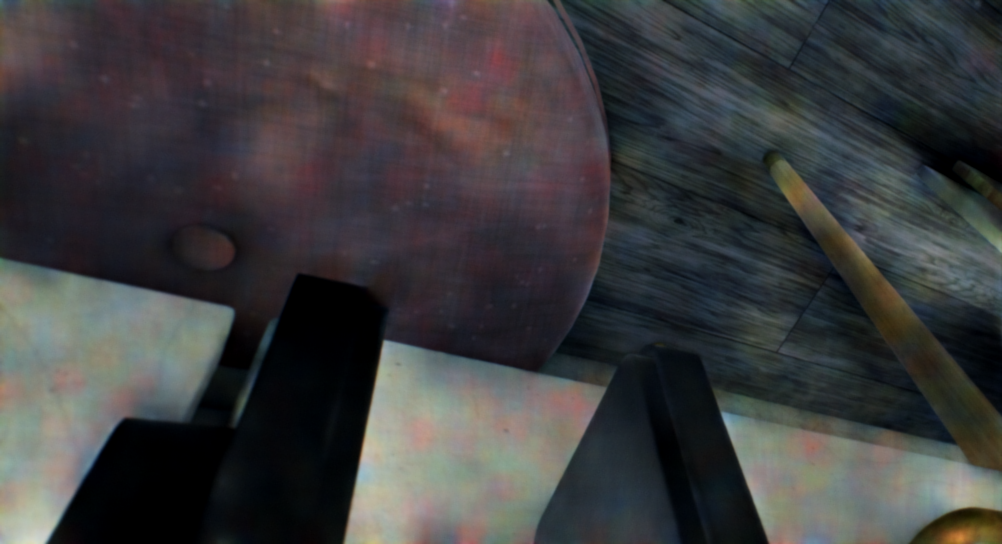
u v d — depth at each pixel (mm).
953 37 891
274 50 256
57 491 116
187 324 156
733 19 784
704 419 63
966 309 1173
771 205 933
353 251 306
